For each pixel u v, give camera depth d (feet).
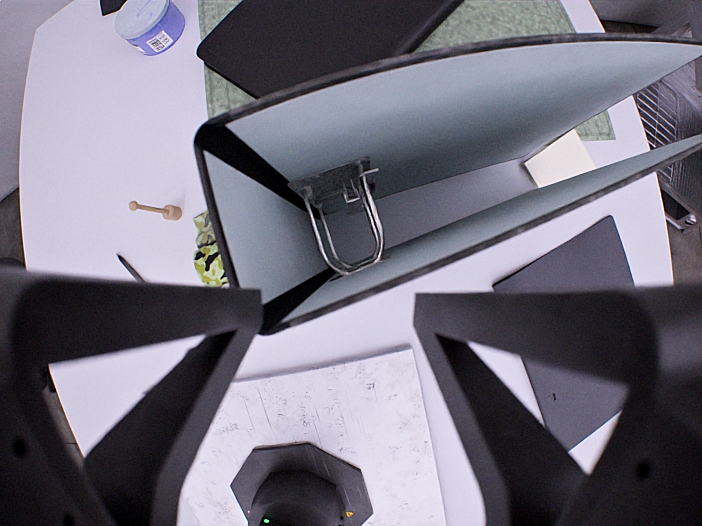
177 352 1.513
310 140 0.515
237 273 0.366
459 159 1.080
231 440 1.479
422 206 1.471
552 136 1.078
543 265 1.452
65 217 1.505
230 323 0.250
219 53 1.343
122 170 1.490
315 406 1.464
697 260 3.817
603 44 0.358
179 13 1.377
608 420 1.465
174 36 1.418
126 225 1.499
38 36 1.473
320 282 0.896
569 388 1.456
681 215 3.539
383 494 1.475
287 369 1.504
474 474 0.184
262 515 1.213
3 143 2.742
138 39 1.277
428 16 1.322
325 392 1.461
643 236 1.452
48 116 1.490
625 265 1.445
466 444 0.200
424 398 1.498
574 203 0.344
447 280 1.479
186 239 1.494
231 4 1.439
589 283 1.457
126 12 1.209
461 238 0.492
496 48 0.350
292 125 0.434
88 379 1.533
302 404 1.465
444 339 0.264
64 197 1.502
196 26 1.459
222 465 1.485
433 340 0.272
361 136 0.573
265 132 0.427
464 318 0.216
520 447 0.171
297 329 1.498
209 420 0.211
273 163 0.566
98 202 1.498
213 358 0.233
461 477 1.509
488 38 1.423
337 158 0.666
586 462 1.497
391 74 0.367
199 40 1.462
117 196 1.495
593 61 0.422
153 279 1.504
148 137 1.483
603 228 1.440
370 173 0.748
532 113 0.699
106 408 1.536
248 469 1.452
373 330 1.492
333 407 1.463
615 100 0.707
